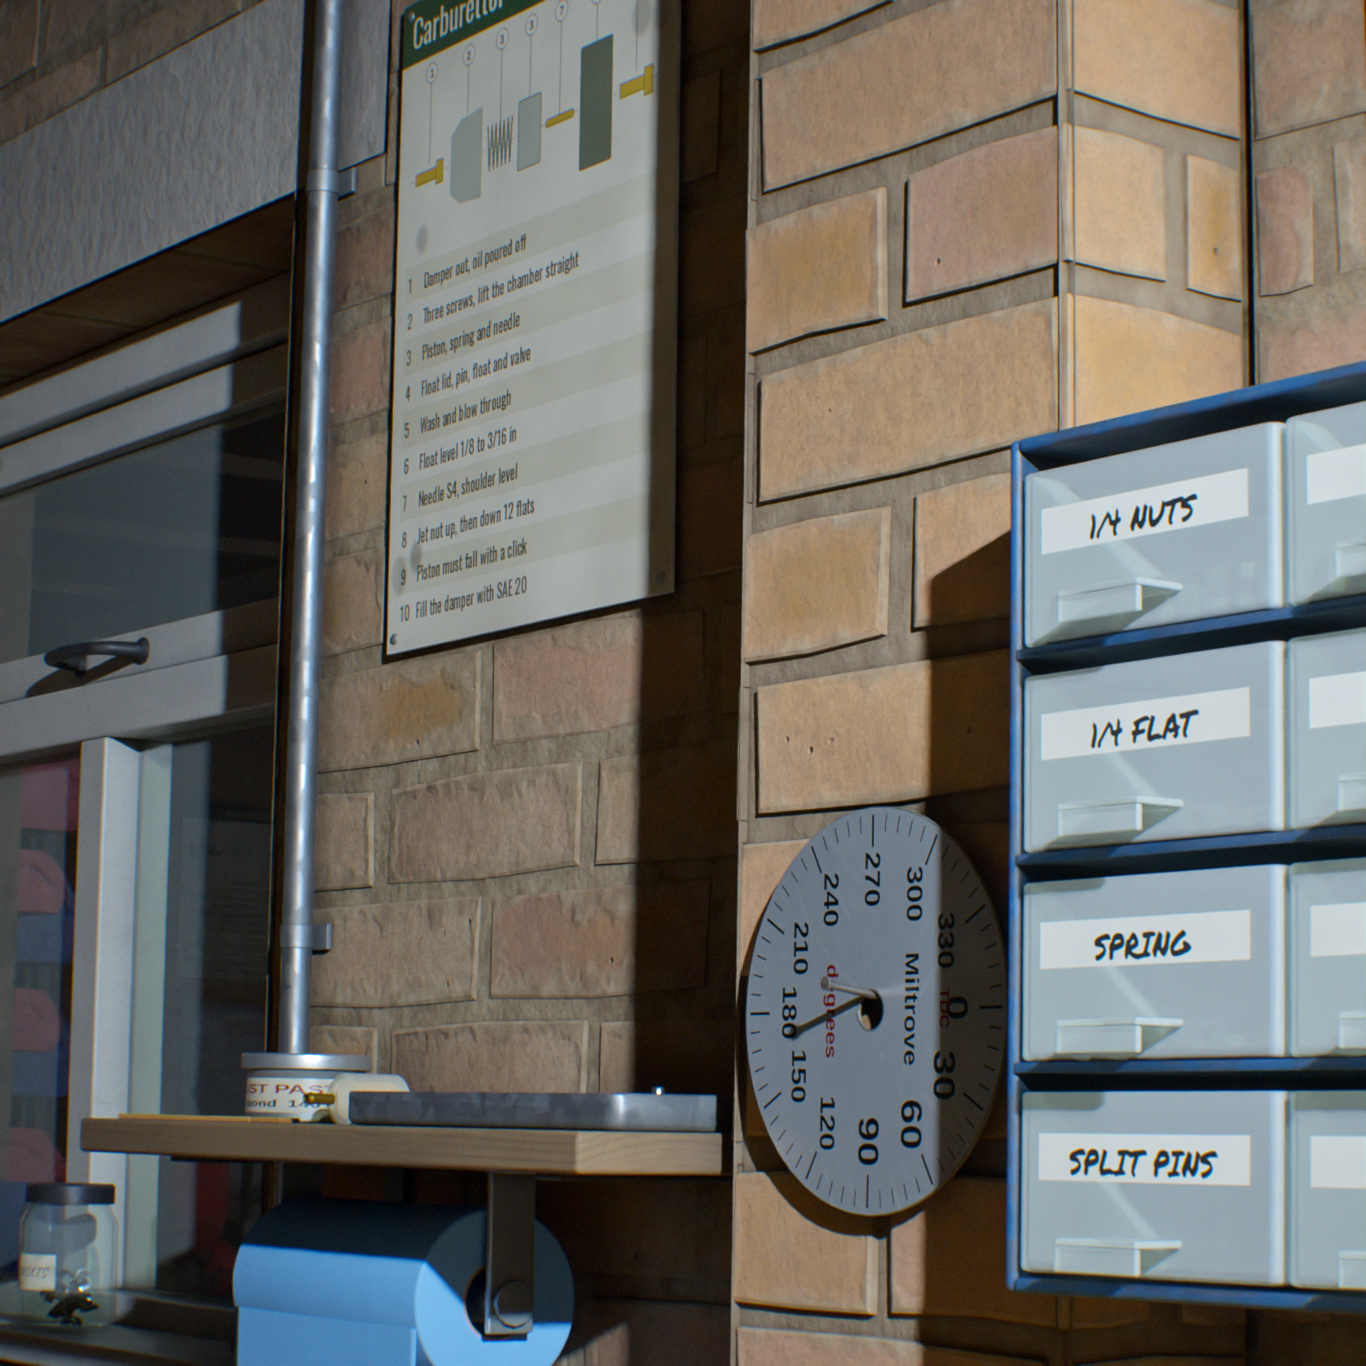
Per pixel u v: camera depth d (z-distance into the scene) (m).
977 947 1.387
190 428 2.558
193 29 2.344
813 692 1.510
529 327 1.930
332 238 2.127
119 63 2.440
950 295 1.465
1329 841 1.174
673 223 1.821
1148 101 1.438
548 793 1.879
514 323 1.944
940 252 1.467
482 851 1.930
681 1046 1.753
